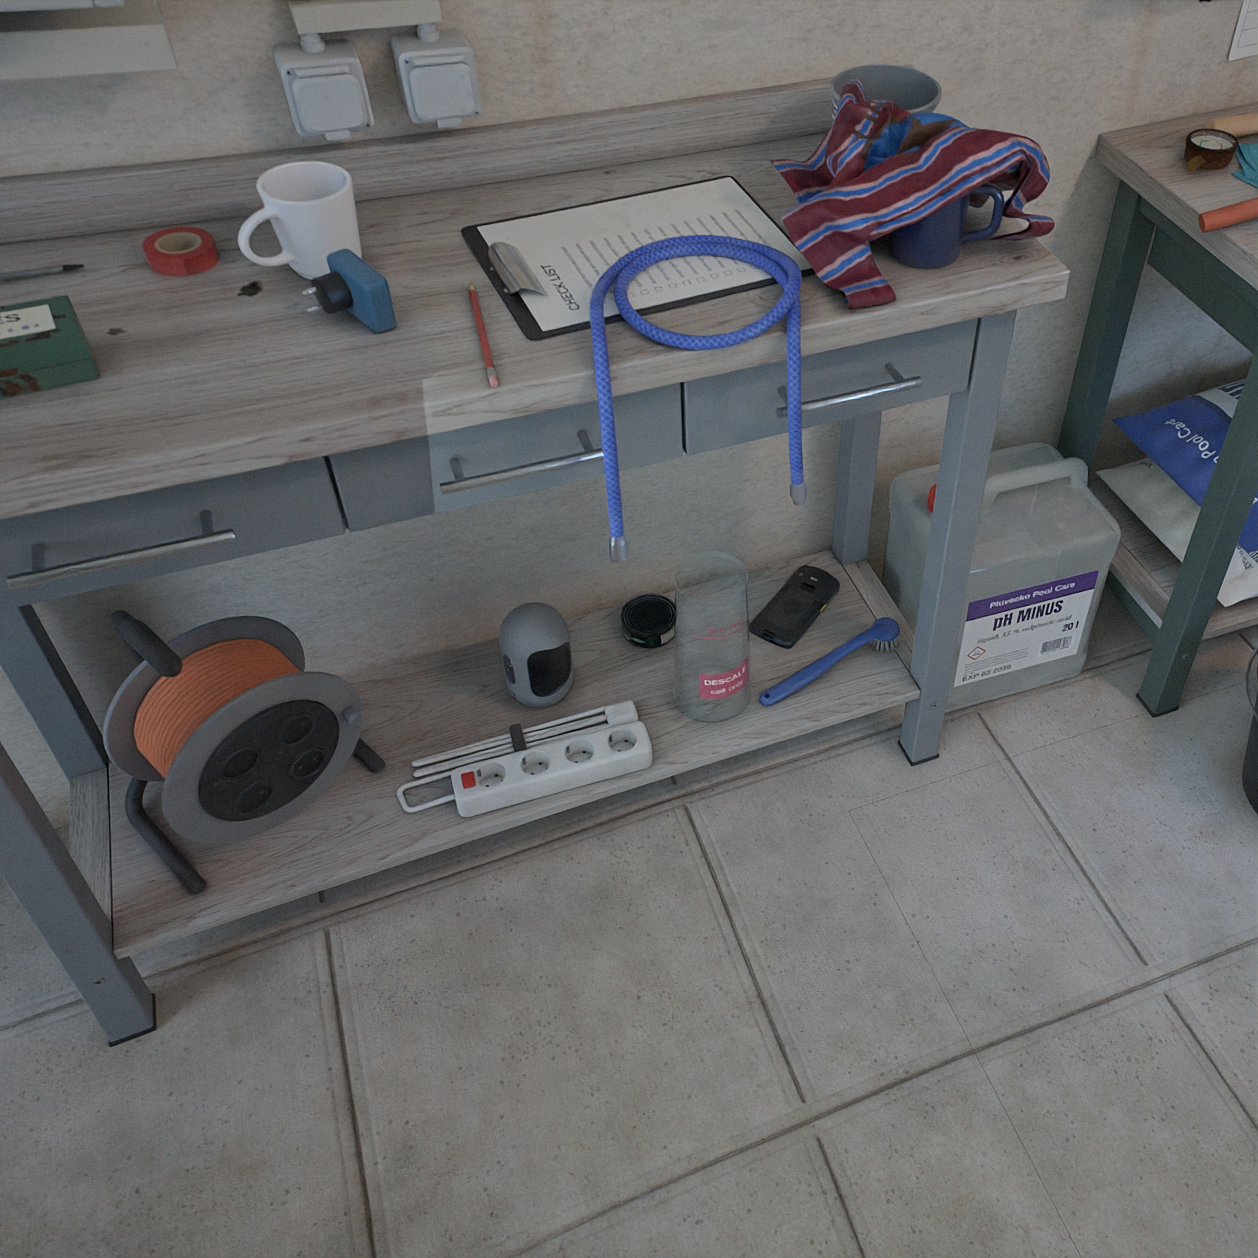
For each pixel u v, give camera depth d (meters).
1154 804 1.977
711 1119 1.616
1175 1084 1.674
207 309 1.278
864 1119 1.623
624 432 1.348
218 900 1.617
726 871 1.863
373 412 1.173
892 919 1.818
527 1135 1.599
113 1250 1.516
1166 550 2.131
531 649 1.742
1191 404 2.088
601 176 1.508
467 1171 1.570
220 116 1.353
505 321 1.287
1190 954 1.802
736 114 1.547
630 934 1.788
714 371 1.290
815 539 2.127
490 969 1.747
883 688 1.891
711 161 1.546
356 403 1.182
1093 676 2.159
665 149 1.540
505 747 1.780
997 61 1.668
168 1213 1.540
